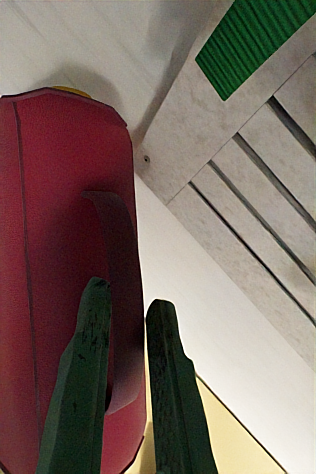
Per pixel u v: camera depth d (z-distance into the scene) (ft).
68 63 0.961
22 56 1.108
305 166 0.554
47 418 0.275
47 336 0.439
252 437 2.229
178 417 0.306
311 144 0.557
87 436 0.241
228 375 1.756
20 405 0.451
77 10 0.802
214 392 2.154
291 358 1.181
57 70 1.021
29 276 0.438
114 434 0.495
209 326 1.504
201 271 1.221
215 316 1.390
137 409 0.540
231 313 1.273
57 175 0.439
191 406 0.324
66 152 0.449
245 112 0.566
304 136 0.556
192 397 0.335
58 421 0.242
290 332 0.913
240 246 0.817
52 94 0.456
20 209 0.436
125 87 0.861
